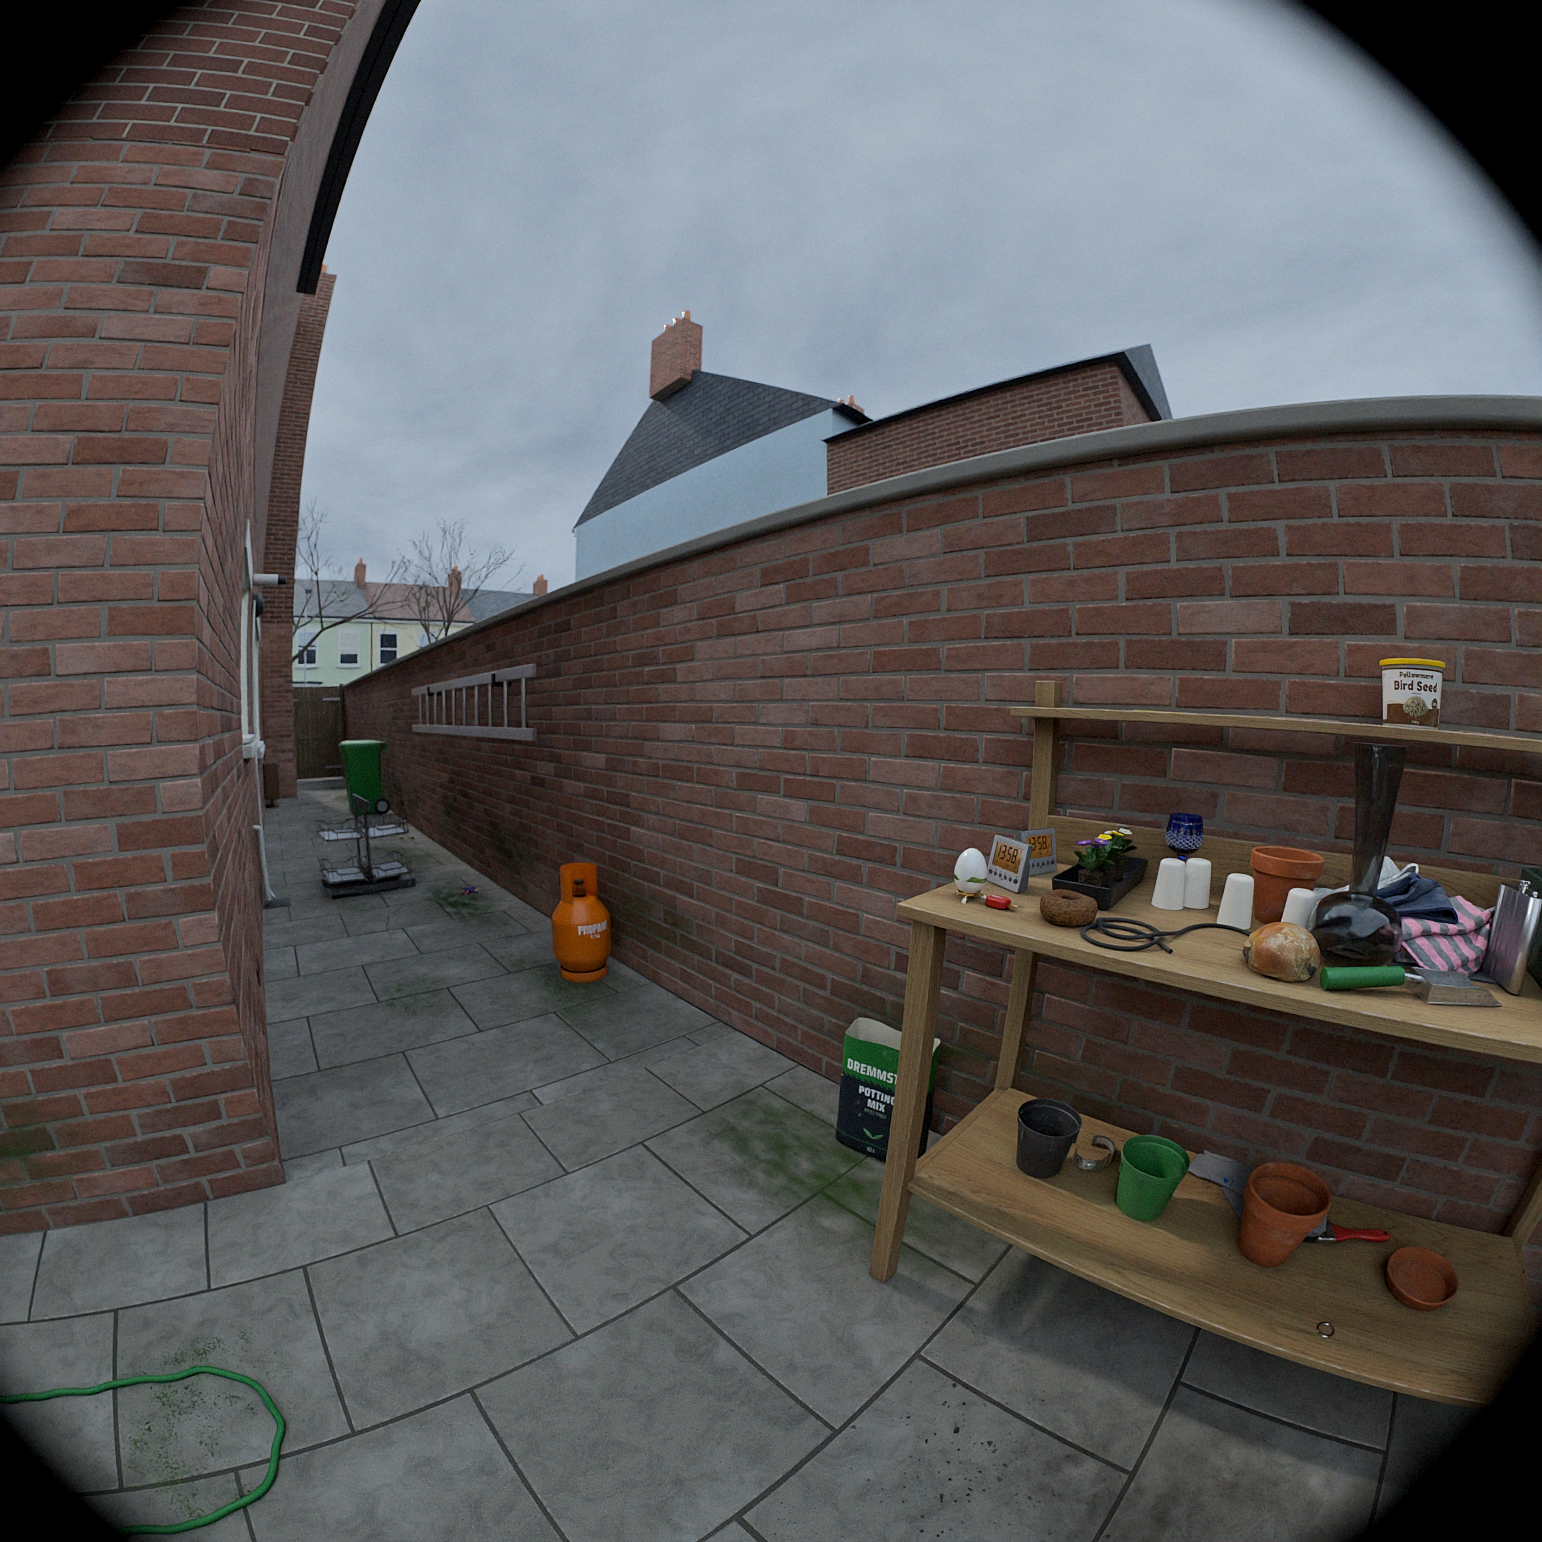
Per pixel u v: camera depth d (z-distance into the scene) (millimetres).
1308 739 886
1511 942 433
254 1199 1096
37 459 696
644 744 2527
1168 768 1104
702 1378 843
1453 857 684
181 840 1029
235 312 908
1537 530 494
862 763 1705
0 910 747
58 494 749
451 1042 2006
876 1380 827
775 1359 886
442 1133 1503
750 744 2042
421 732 5485
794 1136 1590
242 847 2167
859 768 1714
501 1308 959
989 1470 615
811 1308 1008
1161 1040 1123
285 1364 702
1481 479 560
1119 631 1151
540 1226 1207
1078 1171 1009
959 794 1488
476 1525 508
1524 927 409
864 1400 786
